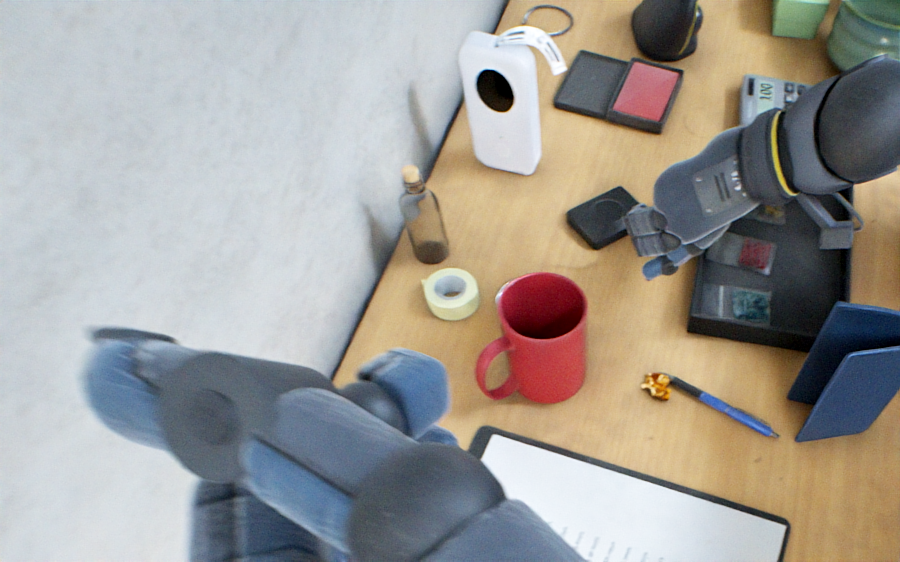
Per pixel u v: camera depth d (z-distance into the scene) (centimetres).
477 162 75.3
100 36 34.8
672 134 79.0
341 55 55.2
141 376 8.4
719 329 66.4
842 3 80.2
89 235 36.3
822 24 88.9
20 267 33.1
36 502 36.6
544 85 81.0
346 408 8.5
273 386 8.2
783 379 66.3
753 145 46.3
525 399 63.5
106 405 8.5
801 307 69.5
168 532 47.1
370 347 64.7
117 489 41.8
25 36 31.4
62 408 36.9
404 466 7.9
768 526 59.4
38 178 33.1
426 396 13.0
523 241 71.1
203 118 42.3
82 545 40.2
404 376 12.6
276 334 54.5
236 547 9.0
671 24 79.0
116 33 35.6
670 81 80.6
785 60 85.6
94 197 36.1
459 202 72.7
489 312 67.2
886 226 75.4
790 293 70.1
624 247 71.7
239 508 9.5
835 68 85.6
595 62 82.7
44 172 33.3
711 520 59.3
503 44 62.8
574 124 78.7
